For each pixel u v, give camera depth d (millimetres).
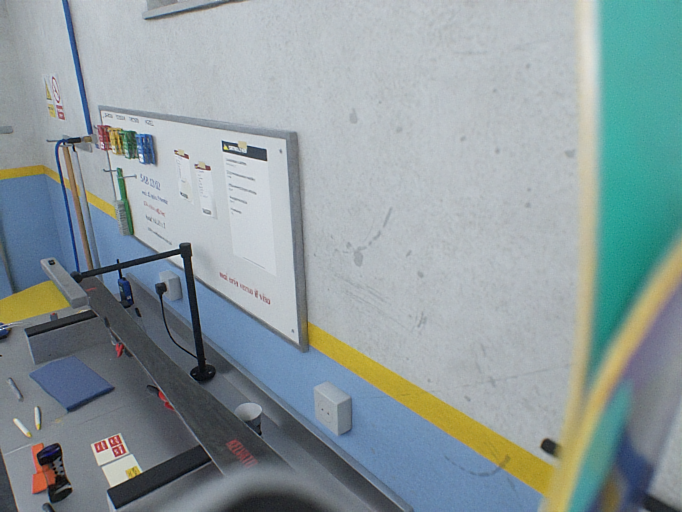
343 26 859
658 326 158
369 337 1013
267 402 1415
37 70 2770
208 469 1136
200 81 1313
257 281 1299
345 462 1161
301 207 1090
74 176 2692
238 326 1500
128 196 1980
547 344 700
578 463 175
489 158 700
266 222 1189
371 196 908
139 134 1715
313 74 951
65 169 2822
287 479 158
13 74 3109
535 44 613
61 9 2134
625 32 166
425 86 756
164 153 1582
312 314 1160
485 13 653
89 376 1640
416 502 1023
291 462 1270
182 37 1332
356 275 997
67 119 2511
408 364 940
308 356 1221
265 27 1034
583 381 172
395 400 996
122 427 1414
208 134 1314
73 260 3293
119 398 1540
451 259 798
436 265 825
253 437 1172
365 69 844
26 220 3348
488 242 735
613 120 161
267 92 1085
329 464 1222
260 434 1210
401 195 849
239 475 151
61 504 1169
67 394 1548
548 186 643
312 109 979
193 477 1116
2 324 1978
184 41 1329
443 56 719
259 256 1256
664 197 187
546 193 648
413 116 788
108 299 1904
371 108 854
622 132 164
